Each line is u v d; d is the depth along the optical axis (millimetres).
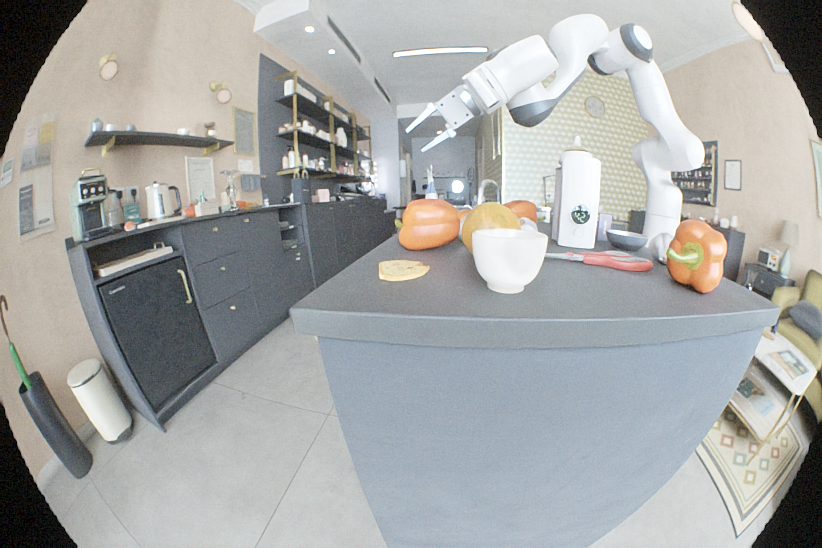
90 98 381
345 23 1817
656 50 1360
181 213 1205
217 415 886
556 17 1506
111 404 562
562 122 2615
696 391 160
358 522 546
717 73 827
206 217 1015
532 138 2766
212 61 1111
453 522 294
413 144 6509
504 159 2921
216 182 1476
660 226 506
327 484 666
